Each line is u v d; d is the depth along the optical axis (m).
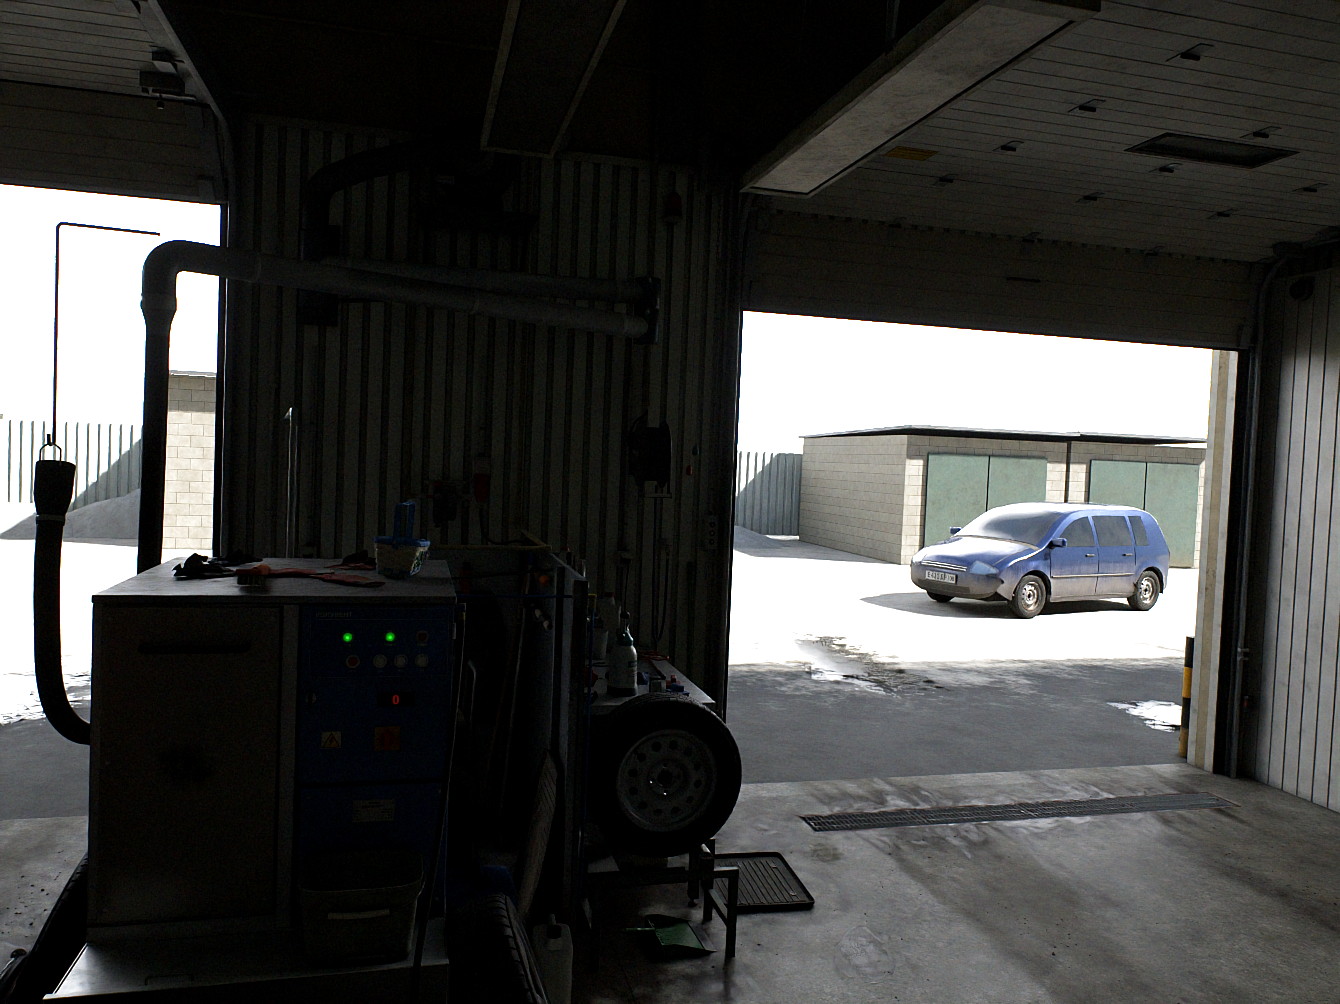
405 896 2.462
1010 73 3.471
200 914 2.552
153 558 3.364
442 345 4.819
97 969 2.389
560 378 4.973
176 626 2.505
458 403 4.851
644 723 3.531
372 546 4.779
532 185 4.893
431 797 2.707
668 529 5.154
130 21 3.334
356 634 2.634
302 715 2.609
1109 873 4.502
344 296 4.709
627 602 5.116
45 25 3.394
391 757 2.672
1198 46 3.191
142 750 2.498
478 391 4.873
